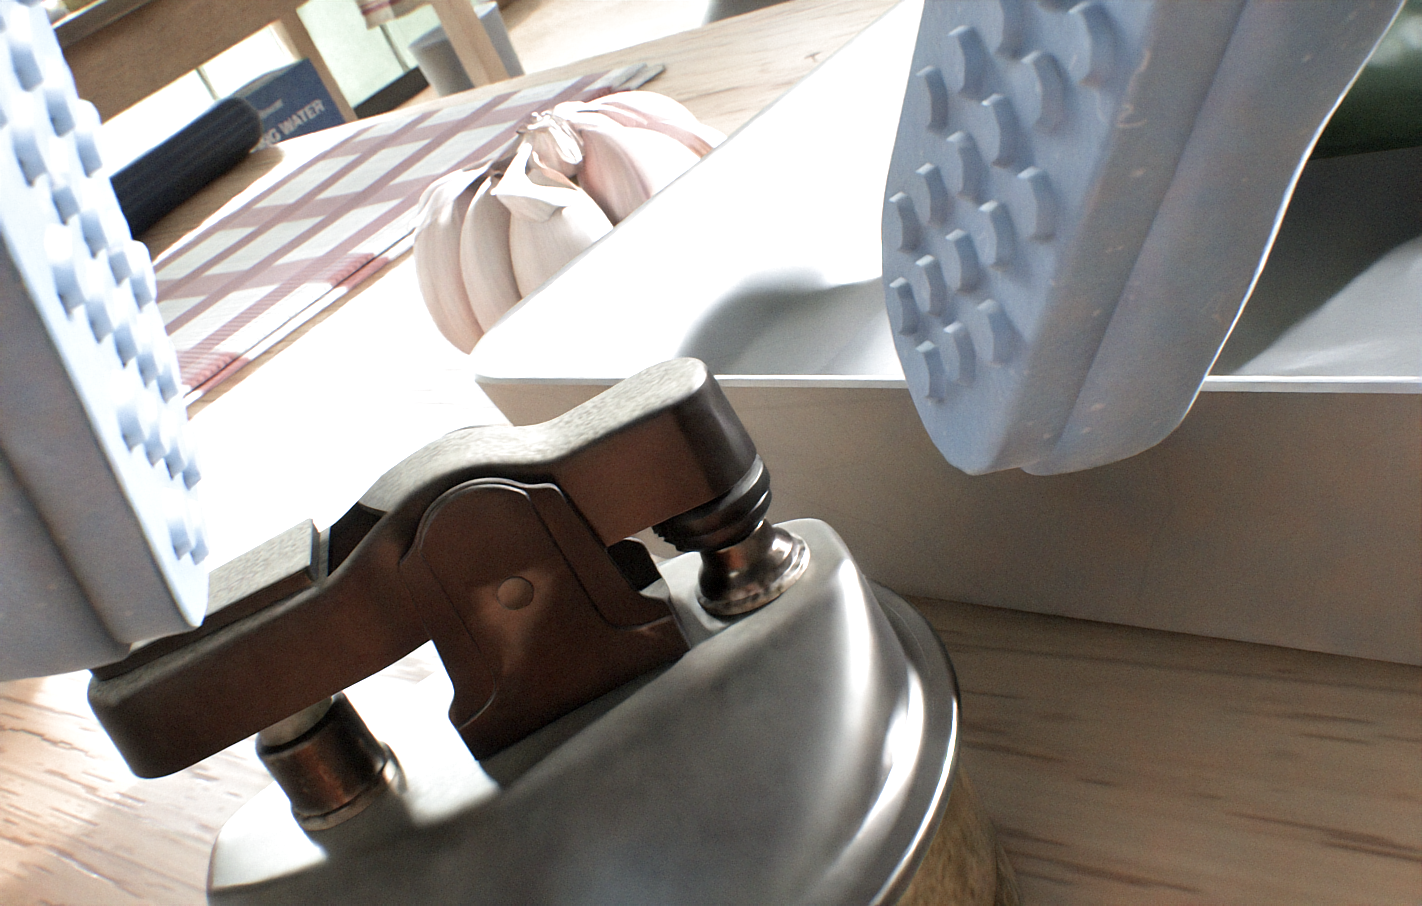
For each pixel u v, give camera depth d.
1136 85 0.055
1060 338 0.067
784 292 0.214
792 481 0.148
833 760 0.097
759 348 0.210
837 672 0.101
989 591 0.142
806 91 0.219
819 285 0.218
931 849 0.101
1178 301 0.066
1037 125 0.061
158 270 0.476
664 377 0.103
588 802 0.098
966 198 0.070
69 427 0.055
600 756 0.100
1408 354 0.152
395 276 0.356
